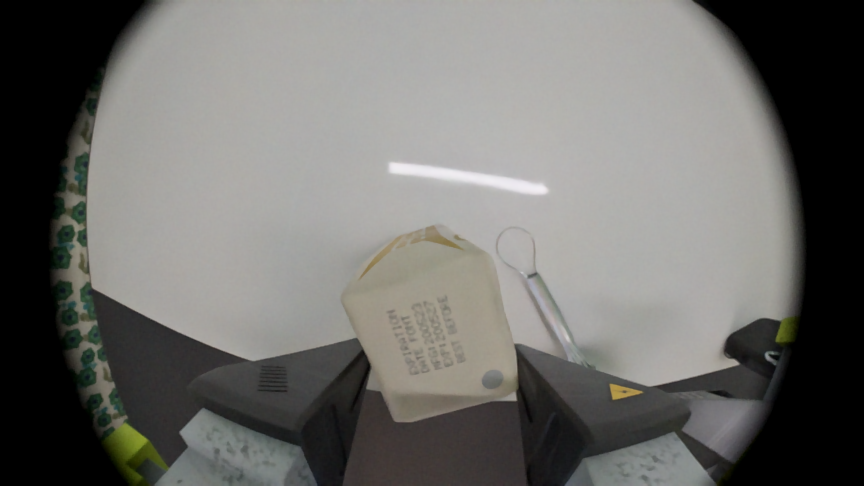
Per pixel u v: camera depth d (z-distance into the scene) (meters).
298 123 0.151
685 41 0.135
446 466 0.190
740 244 0.163
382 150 0.154
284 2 0.134
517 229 0.161
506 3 0.138
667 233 0.162
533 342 0.171
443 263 0.060
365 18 0.140
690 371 0.182
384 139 0.153
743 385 0.197
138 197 0.153
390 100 0.150
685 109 0.146
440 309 0.060
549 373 0.062
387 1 0.138
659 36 0.136
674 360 0.178
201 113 0.146
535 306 0.167
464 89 0.149
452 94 0.150
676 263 0.165
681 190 0.157
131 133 0.144
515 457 0.190
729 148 0.150
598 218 0.160
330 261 0.163
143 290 0.165
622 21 0.136
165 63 0.136
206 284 0.165
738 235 0.162
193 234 0.159
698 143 0.150
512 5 0.138
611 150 0.154
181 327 0.170
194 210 0.157
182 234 0.159
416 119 0.152
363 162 0.155
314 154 0.154
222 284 0.164
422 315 0.060
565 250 0.163
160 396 0.186
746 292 0.171
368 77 0.147
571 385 0.053
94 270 0.163
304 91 0.148
